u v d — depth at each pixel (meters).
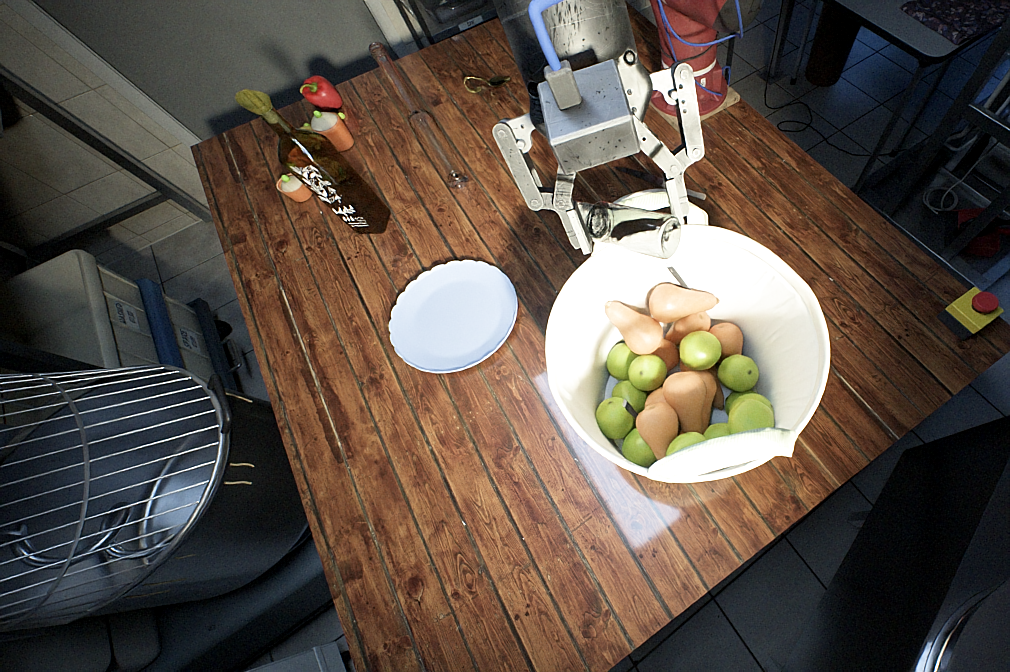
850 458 0.743
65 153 1.591
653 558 0.692
